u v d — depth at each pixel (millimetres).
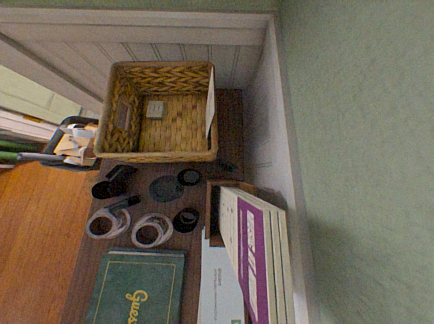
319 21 127
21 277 901
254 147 318
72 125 679
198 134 328
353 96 93
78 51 292
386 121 74
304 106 144
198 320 239
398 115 69
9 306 860
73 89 405
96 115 1227
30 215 1002
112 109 246
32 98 907
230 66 324
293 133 157
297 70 158
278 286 67
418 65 63
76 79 381
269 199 223
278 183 174
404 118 67
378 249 76
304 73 146
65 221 993
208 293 245
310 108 134
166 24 224
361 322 83
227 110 354
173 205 291
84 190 1051
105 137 231
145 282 238
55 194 1043
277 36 198
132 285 236
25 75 352
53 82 381
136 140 320
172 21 220
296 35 163
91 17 216
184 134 329
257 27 226
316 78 128
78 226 985
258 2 202
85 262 262
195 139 326
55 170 1092
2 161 1107
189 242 272
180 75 289
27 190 1048
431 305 57
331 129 109
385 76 75
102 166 312
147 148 319
